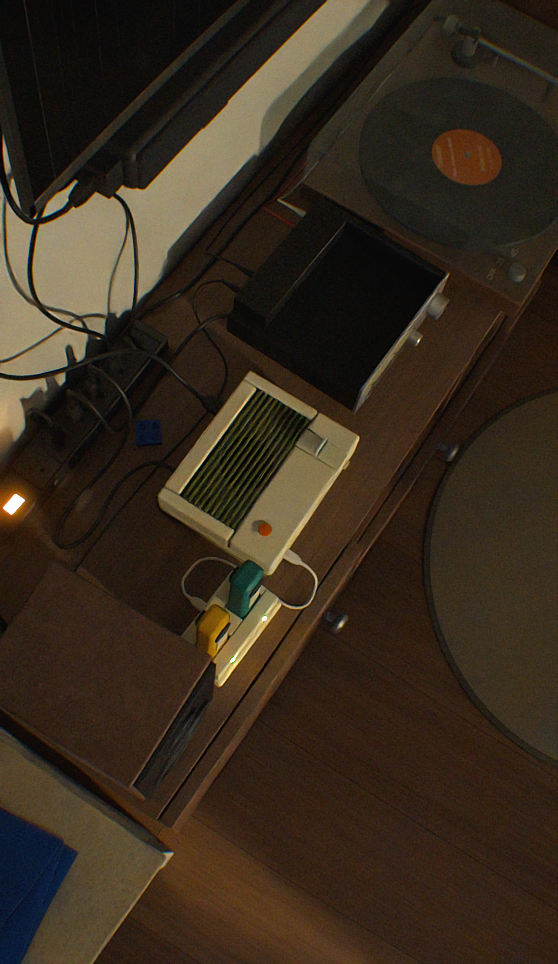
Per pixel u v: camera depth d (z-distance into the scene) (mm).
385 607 1733
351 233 1334
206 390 1303
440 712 1675
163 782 1129
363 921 1547
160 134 848
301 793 1615
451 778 1637
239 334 1308
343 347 1282
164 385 1302
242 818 1594
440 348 1348
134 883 811
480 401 1883
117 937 1514
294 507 1196
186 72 870
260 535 1181
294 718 1657
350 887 1565
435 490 1815
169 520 1239
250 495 1225
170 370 1237
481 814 1619
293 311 1295
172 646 940
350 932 1540
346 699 1674
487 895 1572
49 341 1153
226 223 1392
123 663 931
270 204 1411
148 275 1306
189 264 1368
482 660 1705
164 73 818
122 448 1248
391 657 1703
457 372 1337
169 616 1198
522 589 1754
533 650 1717
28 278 939
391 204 1325
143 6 721
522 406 1880
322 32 1323
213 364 1317
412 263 1307
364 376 1269
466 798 1627
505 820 1617
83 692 919
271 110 1337
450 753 1652
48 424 1183
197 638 1089
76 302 1156
